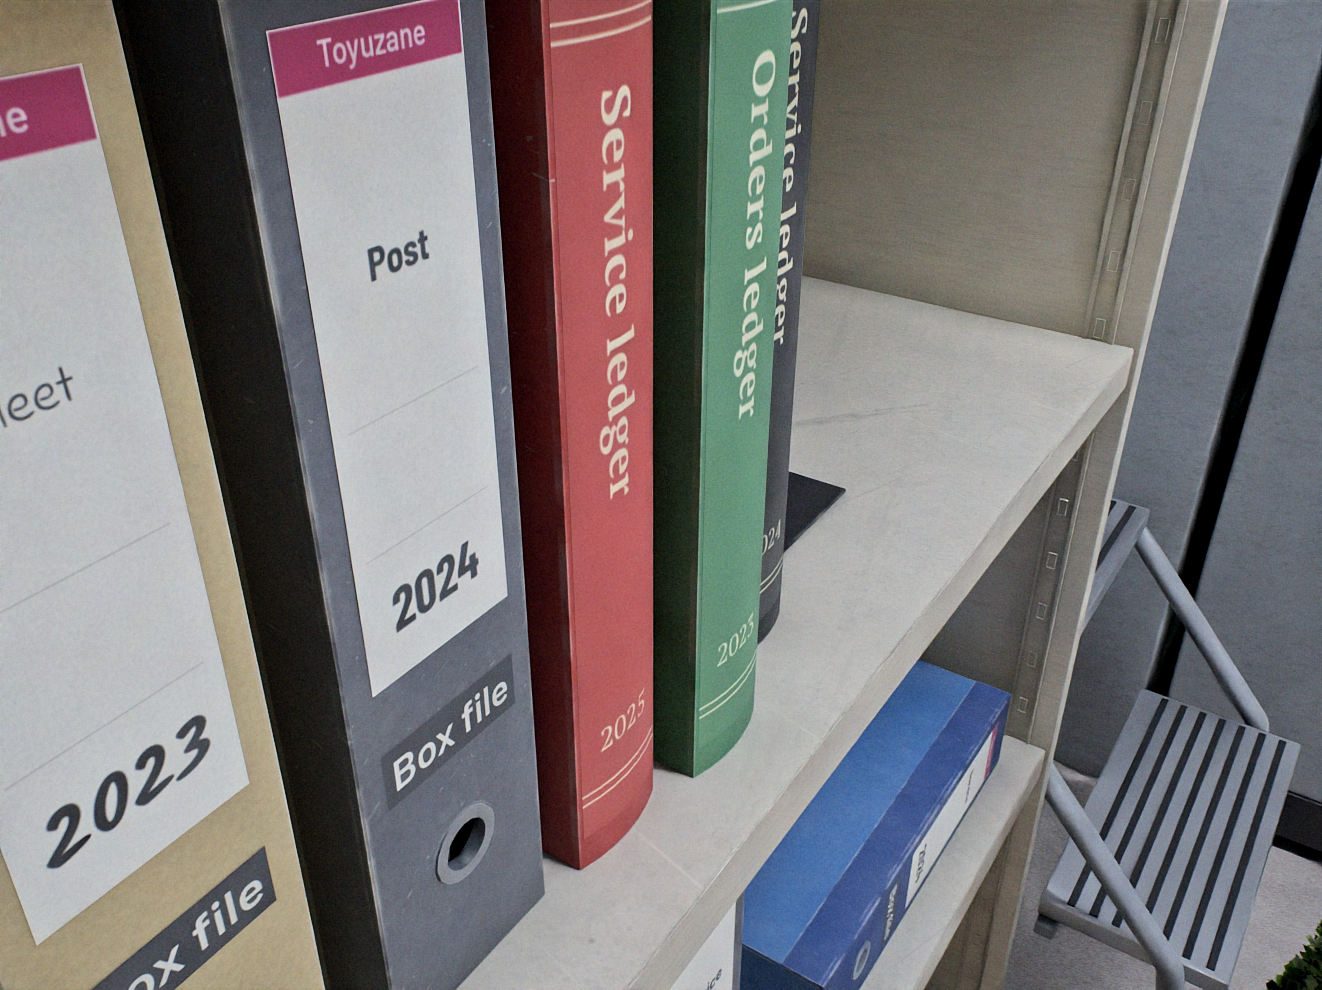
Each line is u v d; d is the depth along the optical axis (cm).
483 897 40.8
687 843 46.6
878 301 93.9
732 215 38.2
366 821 34.1
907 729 97.1
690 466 42.3
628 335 36.8
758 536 47.4
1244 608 150.8
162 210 26.9
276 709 34.0
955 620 105.1
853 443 74.2
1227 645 154.2
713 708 48.5
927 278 92.7
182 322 24.6
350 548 30.2
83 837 26.1
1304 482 140.3
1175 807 135.5
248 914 31.4
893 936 89.0
